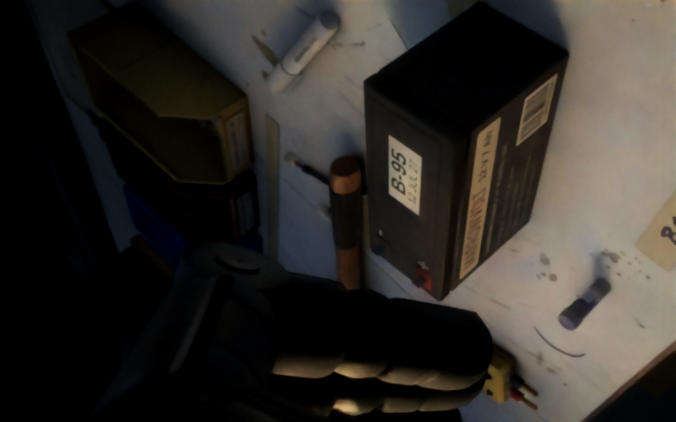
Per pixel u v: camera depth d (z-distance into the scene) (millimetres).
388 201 473
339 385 118
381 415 132
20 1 1076
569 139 472
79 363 1113
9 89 1326
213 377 73
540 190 521
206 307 85
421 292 743
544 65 423
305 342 100
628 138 439
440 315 111
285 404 67
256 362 82
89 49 760
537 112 444
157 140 837
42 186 1621
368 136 444
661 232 464
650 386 2043
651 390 2050
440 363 109
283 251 944
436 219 446
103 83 838
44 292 1774
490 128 409
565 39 428
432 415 134
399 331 107
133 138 832
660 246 472
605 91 430
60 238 1807
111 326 1144
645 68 403
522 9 437
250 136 799
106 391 102
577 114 455
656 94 408
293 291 100
